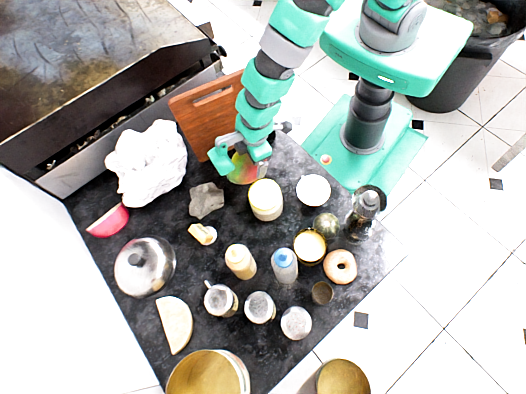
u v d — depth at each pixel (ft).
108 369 2.343
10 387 1.526
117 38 3.655
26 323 1.909
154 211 3.642
